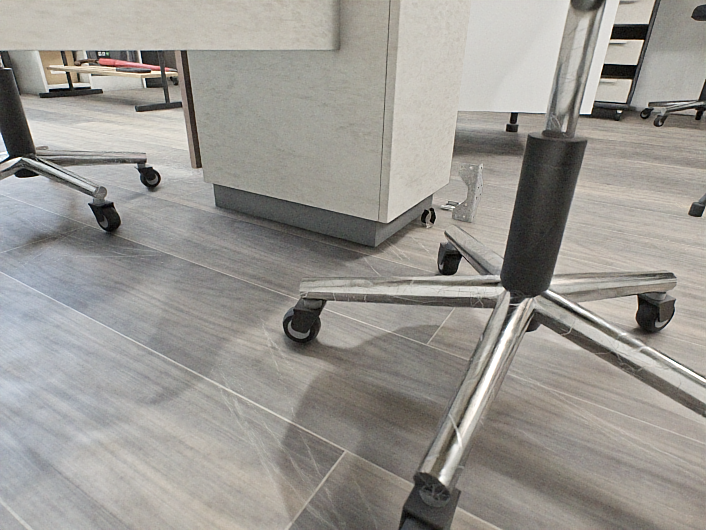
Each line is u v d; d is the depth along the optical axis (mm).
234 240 871
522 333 426
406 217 955
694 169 1470
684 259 836
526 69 1423
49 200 1059
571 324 435
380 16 669
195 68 901
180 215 988
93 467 406
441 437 325
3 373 516
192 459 416
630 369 404
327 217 888
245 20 543
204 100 921
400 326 619
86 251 813
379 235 859
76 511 368
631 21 2225
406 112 755
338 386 508
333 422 460
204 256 805
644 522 370
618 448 438
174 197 1099
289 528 359
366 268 775
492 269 526
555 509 379
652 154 1666
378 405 483
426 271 770
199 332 596
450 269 732
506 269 465
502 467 415
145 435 440
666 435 454
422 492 320
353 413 472
